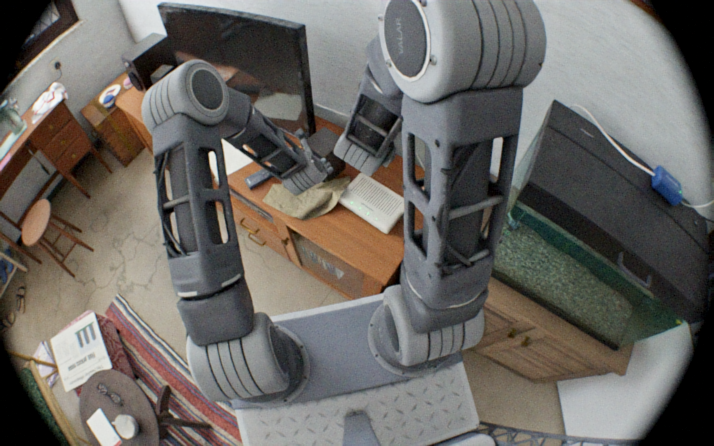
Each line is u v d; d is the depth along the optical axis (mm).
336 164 1027
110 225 1687
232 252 391
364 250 962
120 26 1620
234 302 358
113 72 1809
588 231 498
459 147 219
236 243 402
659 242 453
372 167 493
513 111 209
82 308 1412
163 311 1449
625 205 495
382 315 503
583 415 990
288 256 1444
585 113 645
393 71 230
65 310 1391
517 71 184
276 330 457
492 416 1210
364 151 485
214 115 387
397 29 192
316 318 581
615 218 480
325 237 982
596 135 584
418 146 1154
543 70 643
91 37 1459
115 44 1679
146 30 1586
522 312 782
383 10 207
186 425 1073
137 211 1737
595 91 581
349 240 978
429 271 299
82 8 1245
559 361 894
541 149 554
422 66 186
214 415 1208
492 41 162
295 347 508
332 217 1015
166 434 1105
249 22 737
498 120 210
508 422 1186
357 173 1096
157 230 1675
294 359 469
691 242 449
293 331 568
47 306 1386
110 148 1715
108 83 1822
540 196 525
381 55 266
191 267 350
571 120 602
